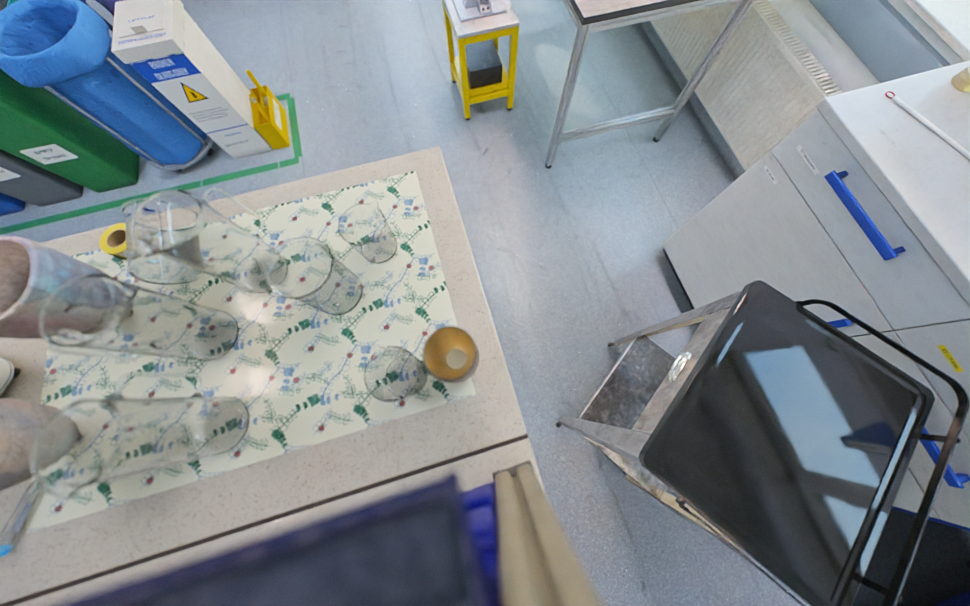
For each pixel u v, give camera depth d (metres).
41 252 0.443
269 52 2.050
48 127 1.389
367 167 0.695
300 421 0.541
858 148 0.712
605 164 1.776
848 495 0.559
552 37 2.073
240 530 0.496
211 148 1.799
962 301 0.644
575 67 1.224
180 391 0.557
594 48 2.042
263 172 1.775
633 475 1.064
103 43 1.261
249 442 0.532
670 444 0.585
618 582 1.210
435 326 0.589
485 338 0.582
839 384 0.614
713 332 0.697
